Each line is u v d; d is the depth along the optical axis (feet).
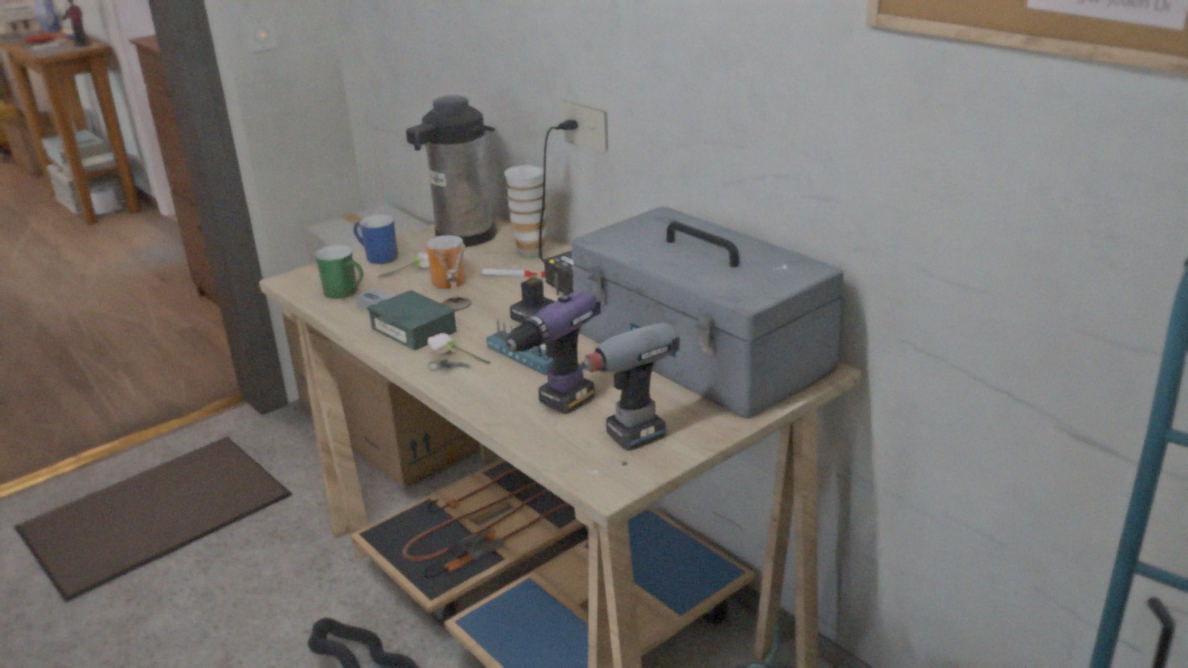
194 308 13.304
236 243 10.115
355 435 10.120
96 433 10.777
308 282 7.839
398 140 9.885
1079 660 5.901
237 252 10.152
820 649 7.566
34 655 8.003
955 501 6.199
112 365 12.061
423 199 9.899
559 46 7.591
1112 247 4.953
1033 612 6.035
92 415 11.098
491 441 5.876
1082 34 4.689
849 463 6.765
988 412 5.807
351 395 9.854
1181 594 5.284
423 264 7.904
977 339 5.702
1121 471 5.309
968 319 5.703
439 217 8.235
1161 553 5.292
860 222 6.043
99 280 14.223
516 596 7.632
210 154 9.662
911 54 5.424
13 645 8.109
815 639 7.232
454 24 8.523
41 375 11.929
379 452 9.815
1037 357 5.457
